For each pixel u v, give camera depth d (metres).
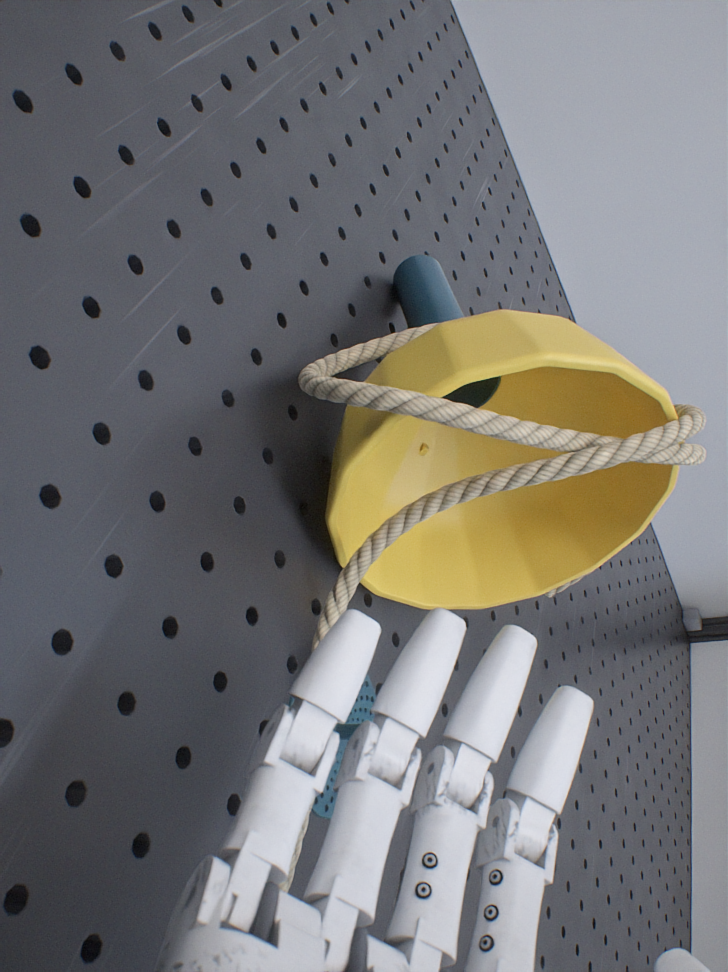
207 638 0.226
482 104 0.557
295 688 0.171
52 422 0.193
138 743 0.198
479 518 0.336
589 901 0.461
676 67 0.526
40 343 0.194
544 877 0.175
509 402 0.325
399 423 0.317
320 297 0.315
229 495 0.246
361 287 0.347
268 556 0.257
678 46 0.517
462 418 0.225
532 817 0.182
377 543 0.262
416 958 0.149
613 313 0.663
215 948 0.125
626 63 0.533
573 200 0.608
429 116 0.459
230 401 0.257
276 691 0.248
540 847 0.180
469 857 0.170
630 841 0.554
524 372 0.311
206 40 0.277
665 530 0.809
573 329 0.251
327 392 0.239
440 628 0.185
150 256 0.233
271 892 0.142
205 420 0.242
